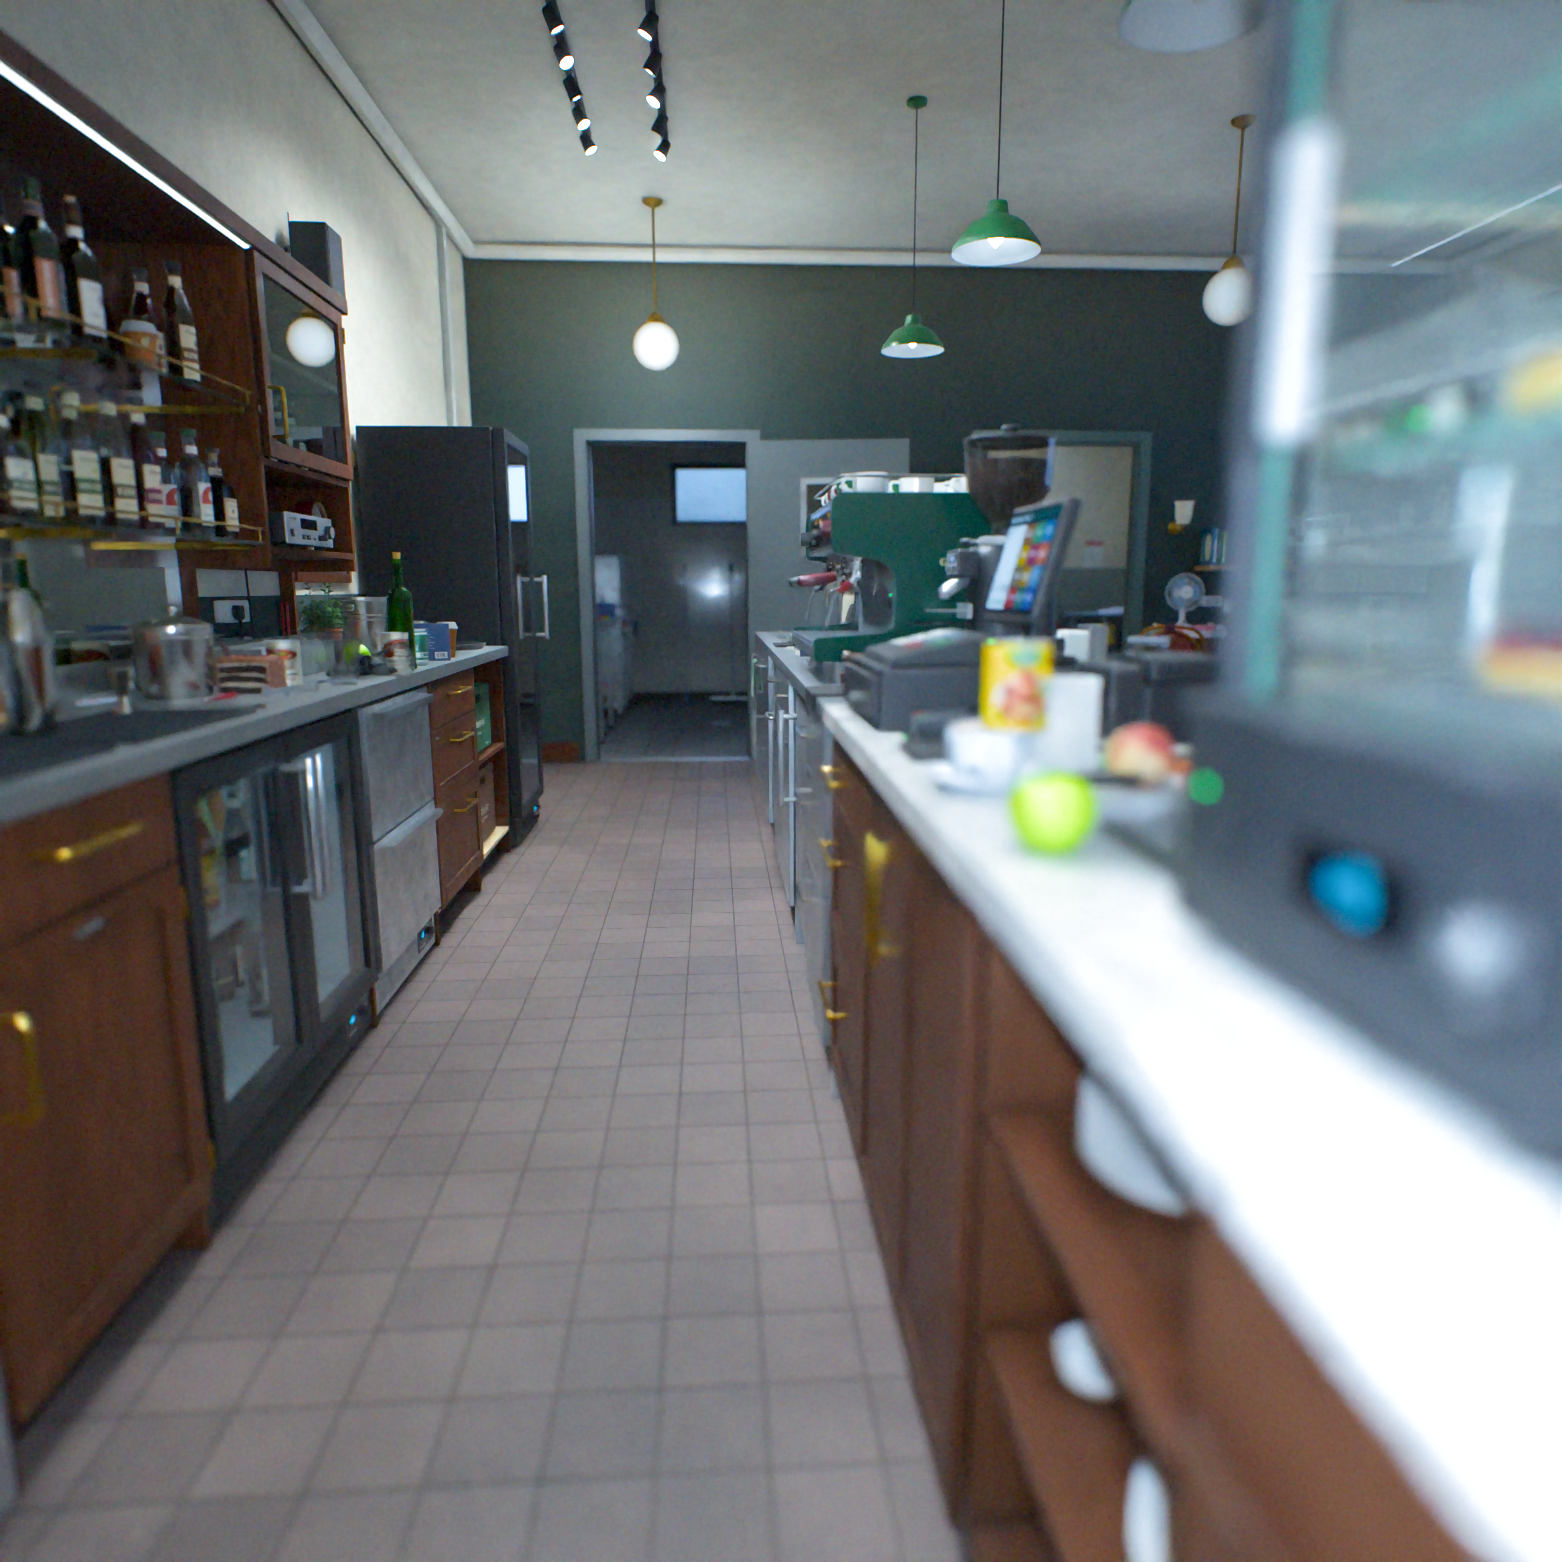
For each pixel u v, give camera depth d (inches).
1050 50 160.58
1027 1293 44.01
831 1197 78.30
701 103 177.82
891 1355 62.19
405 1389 59.67
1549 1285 14.51
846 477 100.60
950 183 213.46
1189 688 62.92
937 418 264.53
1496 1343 13.40
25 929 52.63
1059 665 72.77
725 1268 70.18
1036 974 29.63
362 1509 51.90
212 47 124.97
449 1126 88.79
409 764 119.21
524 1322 65.08
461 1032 107.56
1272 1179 17.20
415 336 209.69
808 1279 69.04
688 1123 89.17
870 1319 65.25
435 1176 81.26
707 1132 87.69
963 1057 42.35
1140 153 198.94
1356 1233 15.69
